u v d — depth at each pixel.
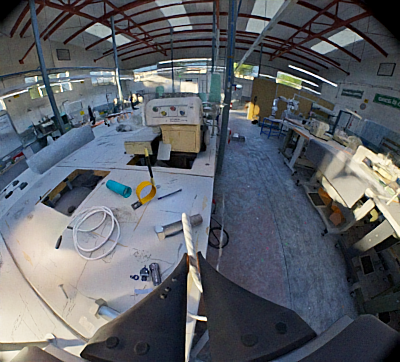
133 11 1.899
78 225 0.297
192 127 0.487
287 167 2.093
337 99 3.608
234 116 5.914
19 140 1.094
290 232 1.099
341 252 0.803
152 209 0.370
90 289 0.186
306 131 1.709
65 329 0.104
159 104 0.450
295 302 0.608
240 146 2.690
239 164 2.080
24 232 0.243
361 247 0.537
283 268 0.841
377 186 0.509
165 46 5.291
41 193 0.416
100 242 0.278
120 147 0.751
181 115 0.461
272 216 1.270
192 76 7.011
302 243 0.986
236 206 1.393
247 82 6.614
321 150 1.070
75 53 2.903
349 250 0.664
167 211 0.366
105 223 0.323
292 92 3.605
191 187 0.444
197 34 0.419
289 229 1.127
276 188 1.625
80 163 0.625
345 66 2.249
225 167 1.996
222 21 2.799
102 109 6.053
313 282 0.684
